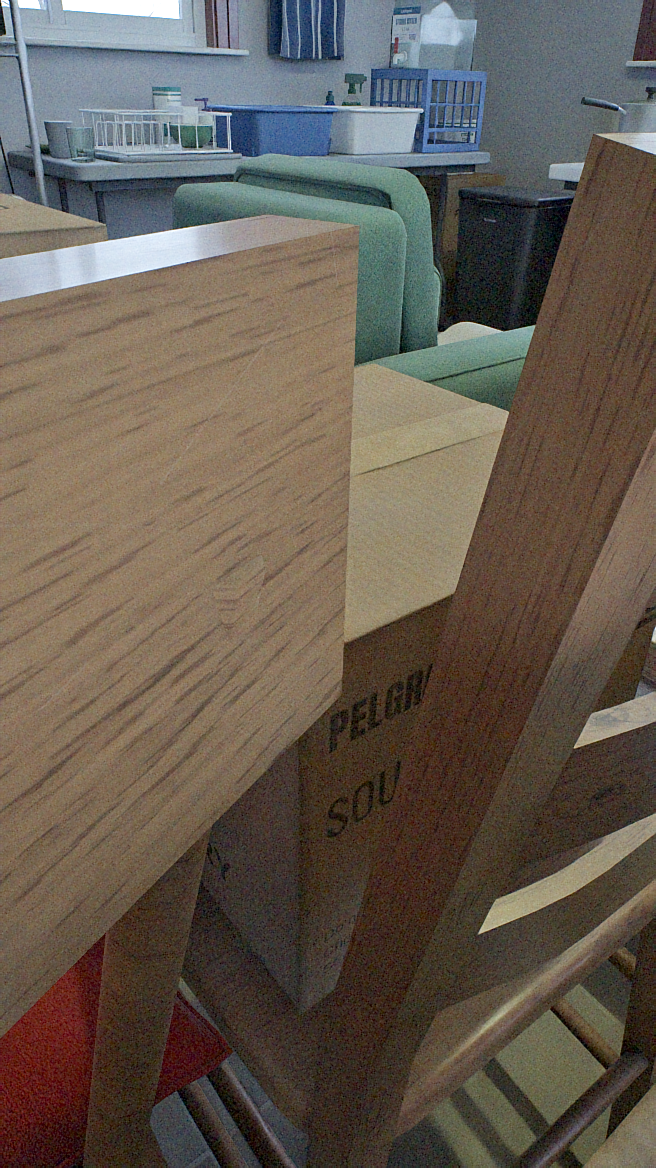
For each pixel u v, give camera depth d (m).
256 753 0.149
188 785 0.132
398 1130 0.458
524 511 0.175
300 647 0.151
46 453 0.086
